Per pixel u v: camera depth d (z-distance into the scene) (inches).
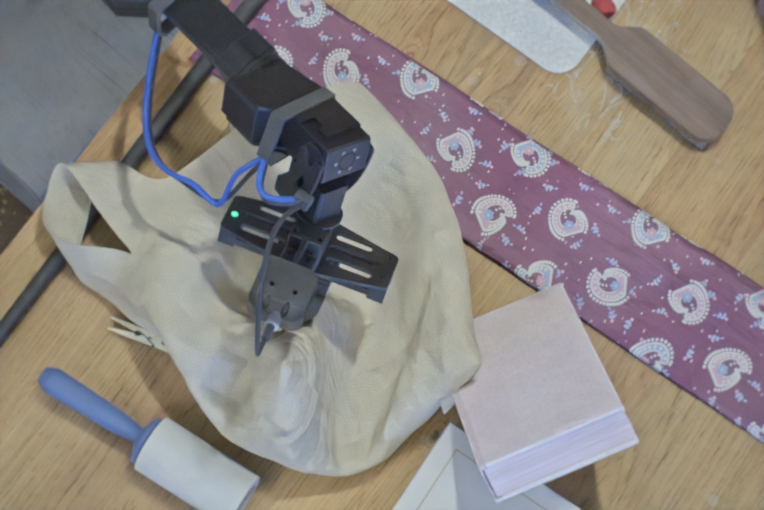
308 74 67.35
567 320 62.11
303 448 60.98
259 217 59.47
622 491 64.24
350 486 64.37
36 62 74.12
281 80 57.36
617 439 57.98
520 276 65.69
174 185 64.14
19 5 74.64
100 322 65.69
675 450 64.52
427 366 60.70
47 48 74.24
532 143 66.68
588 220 66.02
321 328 62.11
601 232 65.94
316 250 57.35
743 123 67.01
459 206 66.08
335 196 57.44
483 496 61.12
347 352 63.99
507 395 59.91
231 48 58.71
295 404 59.38
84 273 64.83
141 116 67.29
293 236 57.23
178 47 67.84
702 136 65.45
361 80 67.23
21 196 93.49
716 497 64.16
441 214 63.86
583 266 65.73
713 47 67.63
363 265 58.98
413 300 64.18
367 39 67.57
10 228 98.79
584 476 64.36
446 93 67.09
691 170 66.65
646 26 67.83
